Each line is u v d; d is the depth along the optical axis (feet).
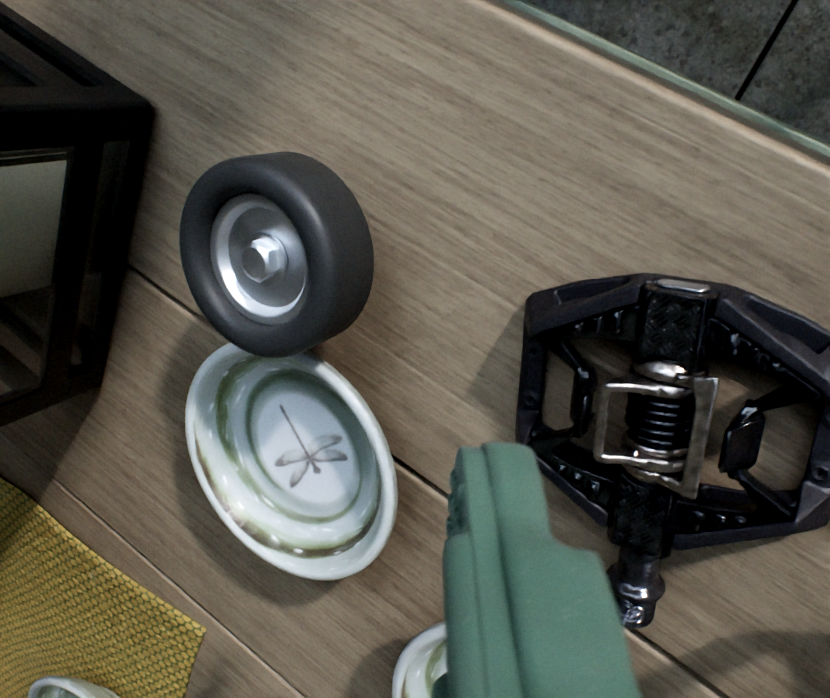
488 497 0.284
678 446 0.621
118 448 1.139
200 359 0.977
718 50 2.978
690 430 0.621
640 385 0.607
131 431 1.107
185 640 1.213
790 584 0.672
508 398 0.758
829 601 0.659
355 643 1.006
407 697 0.886
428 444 0.830
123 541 1.225
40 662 1.511
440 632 0.809
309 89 0.758
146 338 1.019
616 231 0.647
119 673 1.362
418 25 0.677
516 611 0.225
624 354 0.680
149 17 0.832
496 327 0.738
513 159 0.673
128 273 0.996
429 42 0.677
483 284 0.730
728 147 0.582
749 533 0.614
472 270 0.731
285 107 0.780
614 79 0.608
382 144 0.736
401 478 0.867
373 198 0.762
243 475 0.949
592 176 0.642
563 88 0.631
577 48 0.620
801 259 0.582
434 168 0.716
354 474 0.864
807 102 2.884
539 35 0.629
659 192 0.619
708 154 0.591
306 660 1.073
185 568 1.153
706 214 0.606
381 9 0.690
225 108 0.820
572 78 0.624
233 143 0.831
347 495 0.880
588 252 0.666
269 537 0.933
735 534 0.620
